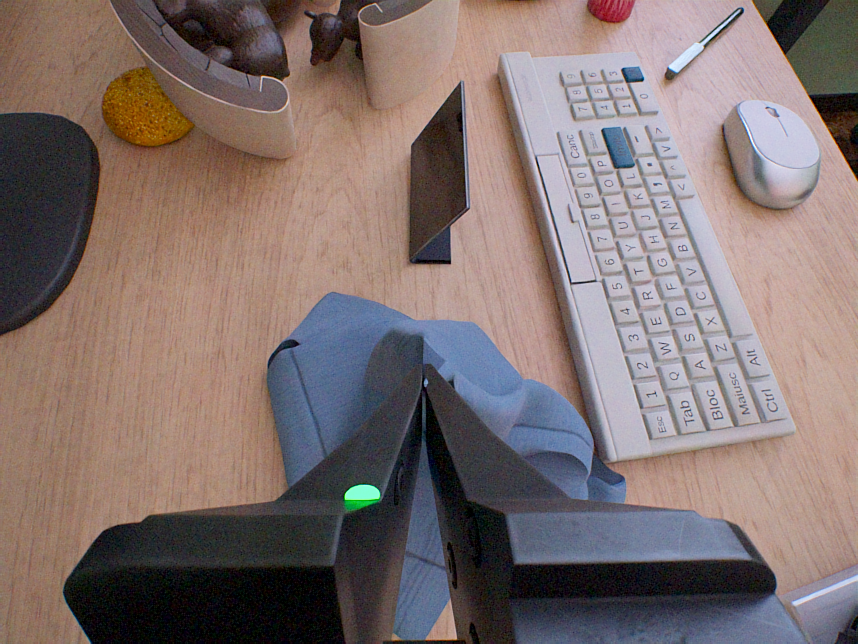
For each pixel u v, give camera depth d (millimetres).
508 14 443
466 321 299
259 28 313
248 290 322
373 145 375
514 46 425
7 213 320
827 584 252
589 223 331
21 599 247
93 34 416
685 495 279
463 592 78
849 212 365
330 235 341
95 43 412
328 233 342
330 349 276
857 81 1326
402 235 343
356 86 400
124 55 407
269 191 355
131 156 364
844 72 1289
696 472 284
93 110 381
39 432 281
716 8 458
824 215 363
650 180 348
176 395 293
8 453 276
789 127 360
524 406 253
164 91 341
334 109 389
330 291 324
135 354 302
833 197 371
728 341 299
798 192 346
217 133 342
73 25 420
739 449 291
